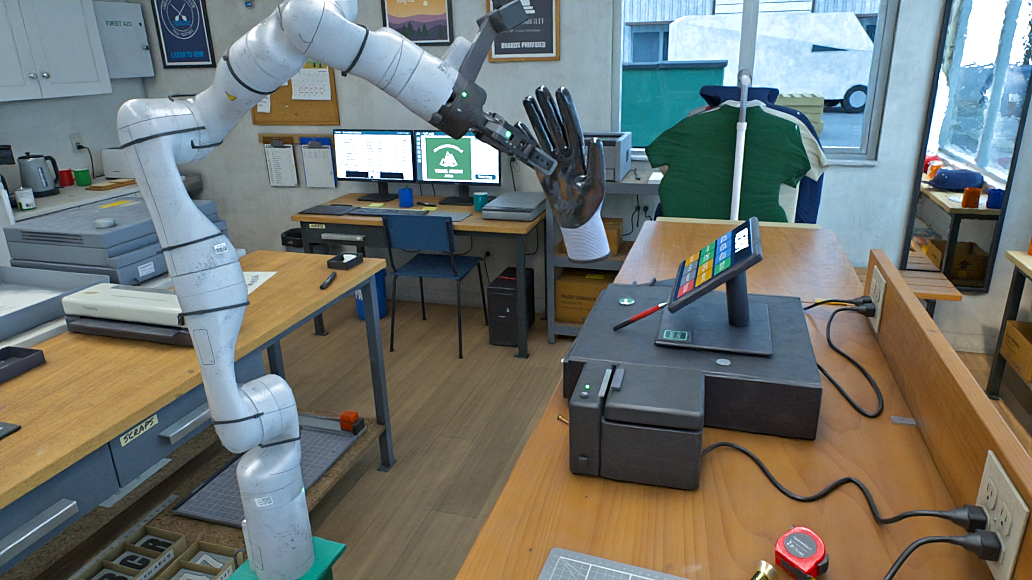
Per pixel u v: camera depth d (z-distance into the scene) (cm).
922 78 323.5
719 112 247.3
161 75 452.2
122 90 443.5
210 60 436.2
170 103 89.3
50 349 176.5
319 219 369.6
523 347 361.9
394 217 349.9
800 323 126.0
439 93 80.2
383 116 413.8
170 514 215.4
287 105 429.8
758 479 97.1
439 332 399.7
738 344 115.3
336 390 333.8
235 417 92.5
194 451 249.6
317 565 107.6
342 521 239.9
